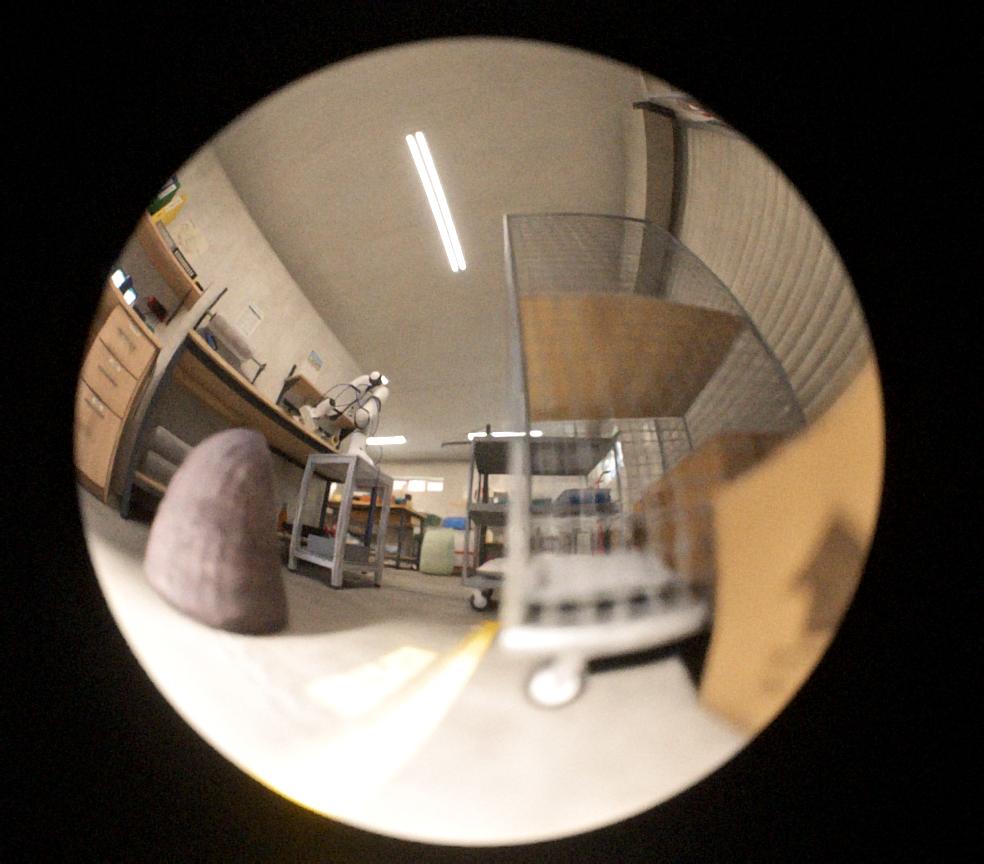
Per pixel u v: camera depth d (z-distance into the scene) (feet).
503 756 0.414
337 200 4.273
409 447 19.757
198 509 0.901
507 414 14.704
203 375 2.685
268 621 1.044
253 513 1.304
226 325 3.416
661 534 1.853
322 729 0.376
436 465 21.194
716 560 1.031
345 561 3.766
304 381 6.082
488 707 0.820
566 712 0.706
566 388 2.865
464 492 19.713
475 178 4.170
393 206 4.828
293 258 5.736
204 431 3.510
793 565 0.257
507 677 1.200
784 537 0.335
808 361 1.094
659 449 6.391
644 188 2.752
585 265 6.326
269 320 5.190
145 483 1.176
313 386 6.328
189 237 1.530
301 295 6.234
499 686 1.070
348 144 2.647
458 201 4.830
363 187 4.086
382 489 21.131
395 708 0.711
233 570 0.952
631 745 0.314
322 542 3.892
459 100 1.877
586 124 2.150
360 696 0.736
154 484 1.369
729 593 0.548
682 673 0.718
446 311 8.539
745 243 1.524
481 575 5.045
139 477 1.092
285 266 5.931
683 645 1.093
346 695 0.703
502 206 4.931
